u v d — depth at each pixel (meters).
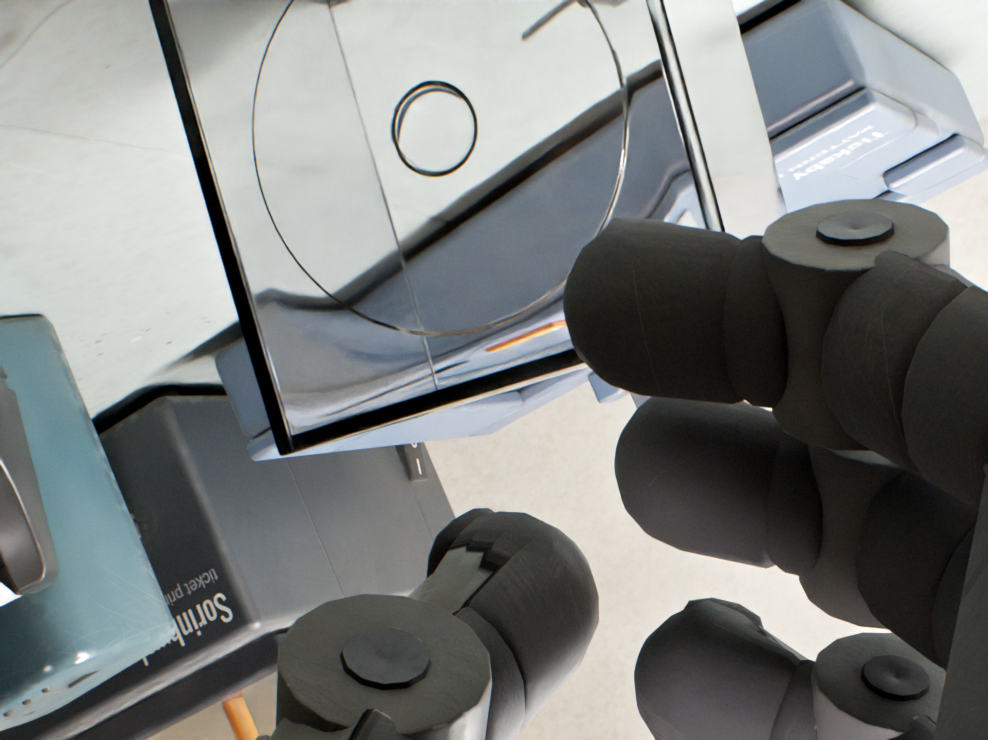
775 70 0.442
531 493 0.775
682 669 0.169
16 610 0.396
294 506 0.566
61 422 0.413
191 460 0.523
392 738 0.145
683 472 0.162
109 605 0.408
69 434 0.414
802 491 0.159
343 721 0.145
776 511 0.160
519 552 0.168
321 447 0.535
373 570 0.598
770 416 0.161
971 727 0.091
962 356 0.127
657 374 0.148
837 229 0.141
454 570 0.167
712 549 0.166
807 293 0.139
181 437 0.523
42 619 0.395
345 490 0.600
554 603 0.167
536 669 0.164
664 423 0.163
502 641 0.161
